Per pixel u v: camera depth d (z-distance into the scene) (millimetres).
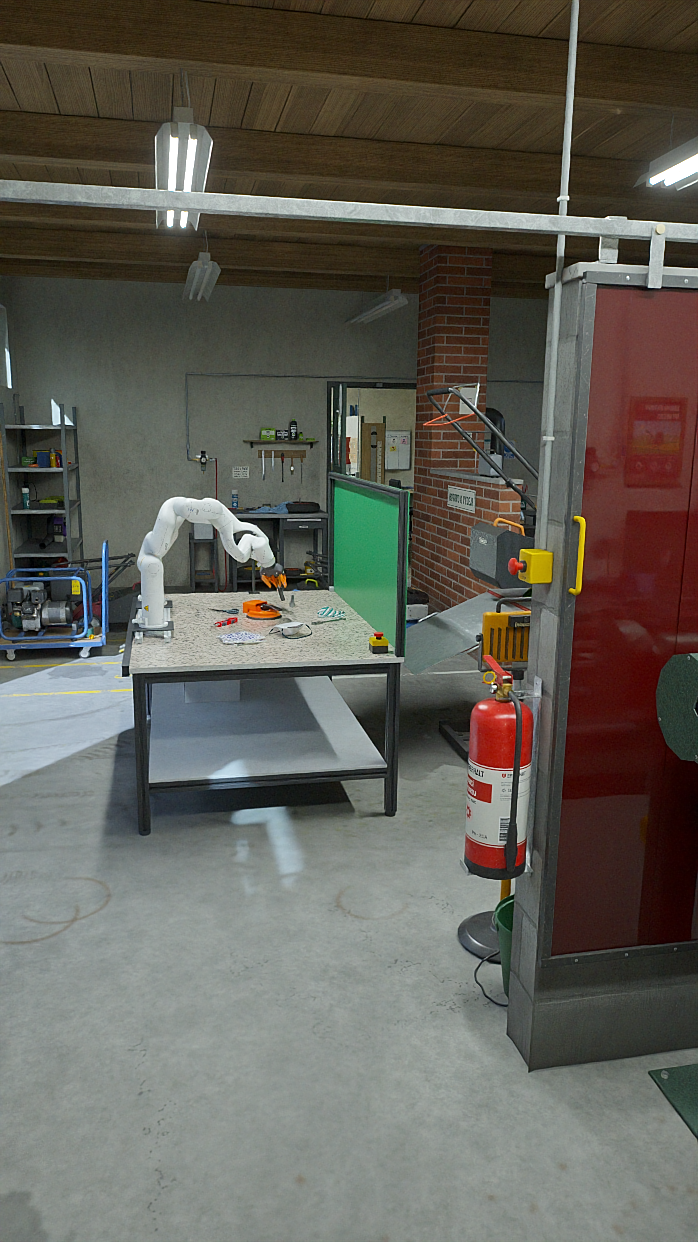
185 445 8951
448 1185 1923
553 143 4678
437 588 7204
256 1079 2230
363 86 3408
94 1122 2085
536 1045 2250
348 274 8225
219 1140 2037
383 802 3903
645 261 7849
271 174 4597
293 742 3955
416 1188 1914
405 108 4197
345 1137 2050
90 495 8869
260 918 2965
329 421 9184
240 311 8784
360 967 2700
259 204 1660
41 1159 1978
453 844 3513
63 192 1589
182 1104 2144
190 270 6048
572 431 1904
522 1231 1814
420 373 7474
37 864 3313
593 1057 2297
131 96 4118
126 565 6838
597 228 1798
